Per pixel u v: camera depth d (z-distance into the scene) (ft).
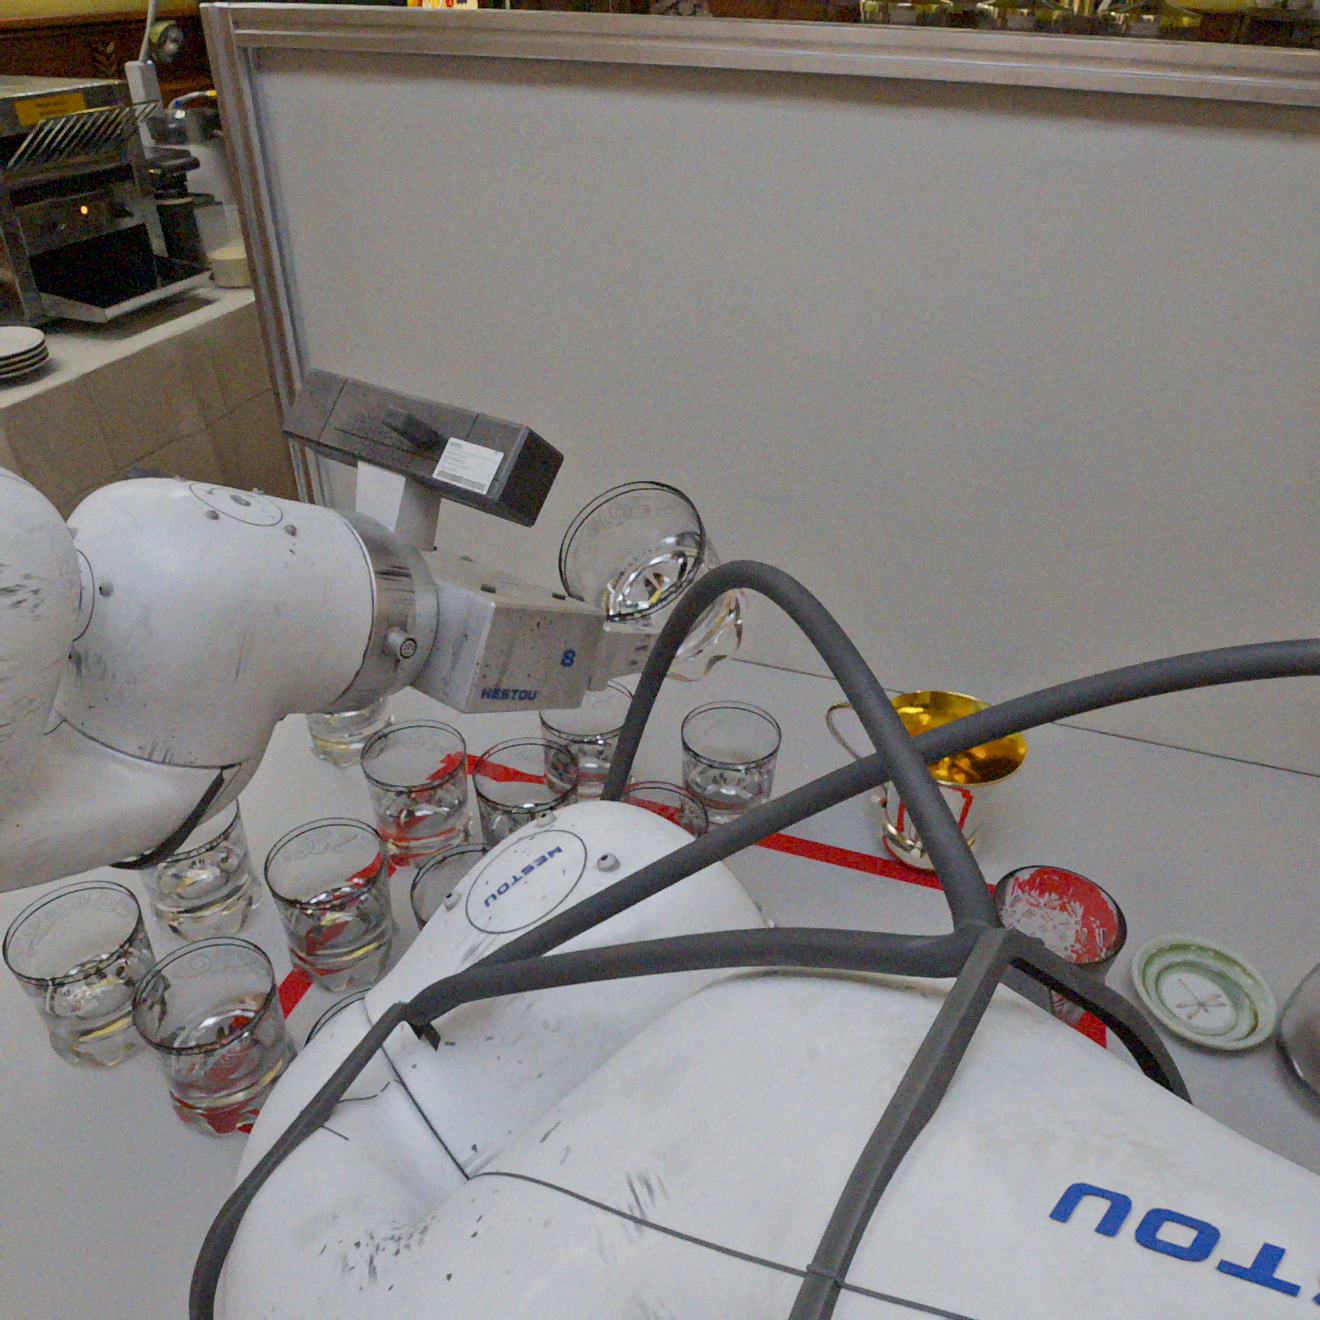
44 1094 2.113
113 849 1.036
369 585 1.172
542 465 1.202
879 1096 0.361
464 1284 0.382
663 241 2.800
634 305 2.925
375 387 1.299
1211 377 2.551
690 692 3.326
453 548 3.611
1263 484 2.649
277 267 3.127
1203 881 2.682
